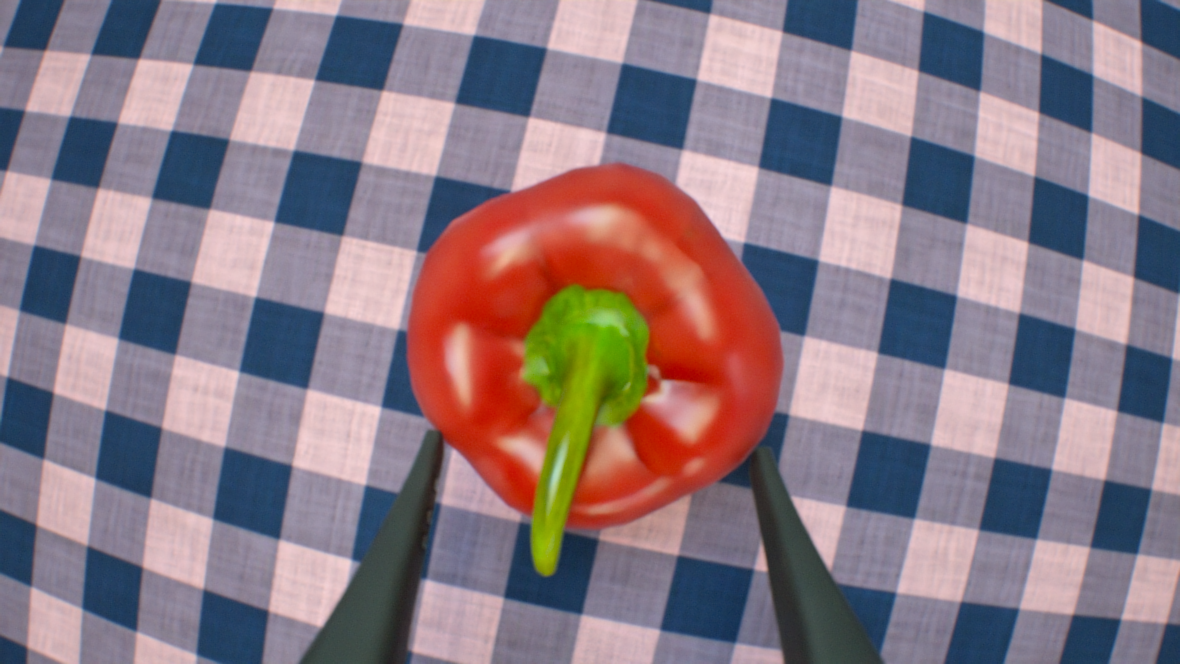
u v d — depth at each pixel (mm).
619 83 232
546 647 222
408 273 227
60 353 224
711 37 233
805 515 225
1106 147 234
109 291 225
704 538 225
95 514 221
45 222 226
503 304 162
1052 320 230
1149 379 230
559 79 231
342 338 226
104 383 223
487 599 222
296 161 228
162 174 227
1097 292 231
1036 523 227
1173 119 236
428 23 232
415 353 167
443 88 230
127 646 219
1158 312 231
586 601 223
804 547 144
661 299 160
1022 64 235
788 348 228
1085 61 236
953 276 230
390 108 230
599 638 222
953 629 224
